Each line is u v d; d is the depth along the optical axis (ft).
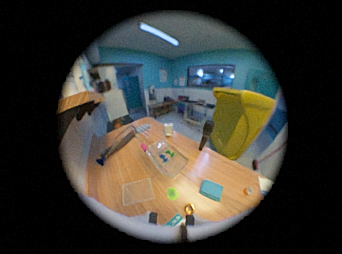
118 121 2.496
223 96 3.245
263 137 4.886
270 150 2.178
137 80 10.213
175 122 8.167
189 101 6.746
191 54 6.249
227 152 3.205
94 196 0.380
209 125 0.859
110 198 0.470
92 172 0.616
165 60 7.687
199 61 6.174
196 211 0.445
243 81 4.235
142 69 6.279
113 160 0.958
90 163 0.682
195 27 2.232
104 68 3.641
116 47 3.350
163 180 0.777
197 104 5.688
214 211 0.407
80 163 0.509
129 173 0.815
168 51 5.899
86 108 0.862
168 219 0.392
